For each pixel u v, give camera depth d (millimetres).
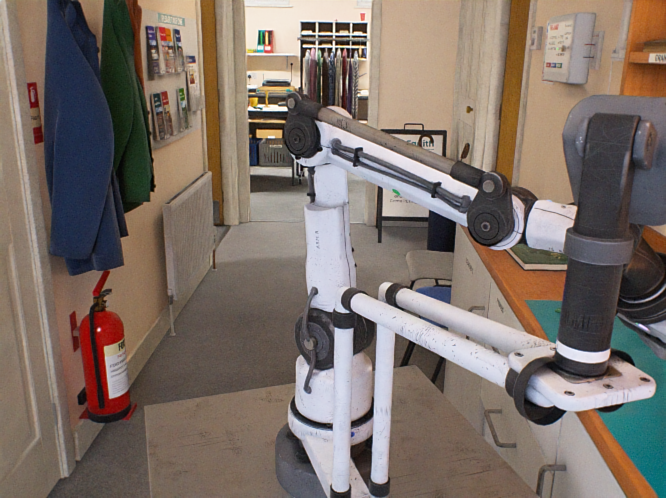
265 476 849
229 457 887
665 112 331
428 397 1052
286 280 3954
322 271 755
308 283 773
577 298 334
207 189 3765
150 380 2731
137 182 2316
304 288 3826
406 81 4898
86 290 2251
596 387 335
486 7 3750
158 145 3007
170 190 3266
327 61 6616
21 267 1809
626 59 1143
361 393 793
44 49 1904
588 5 2138
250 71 8623
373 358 2964
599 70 2029
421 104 4948
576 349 341
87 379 2143
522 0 3678
